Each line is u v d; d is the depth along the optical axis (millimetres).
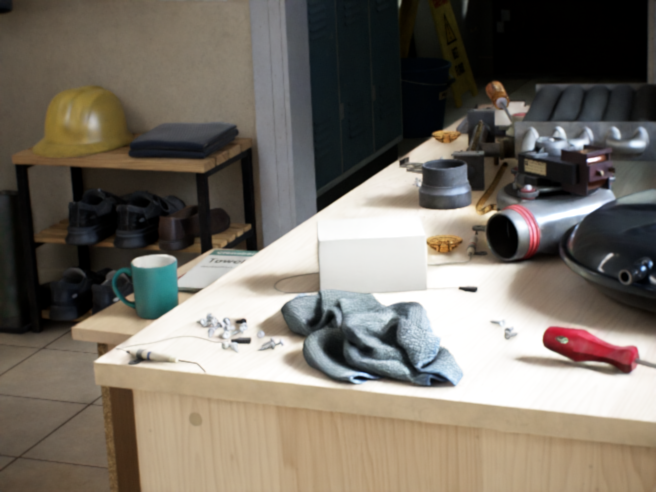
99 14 4080
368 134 5329
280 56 3920
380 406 1527
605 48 7023
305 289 1839
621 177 2271
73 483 3179
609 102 2303
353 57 5153
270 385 1567
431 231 2048
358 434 1570
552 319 1701
